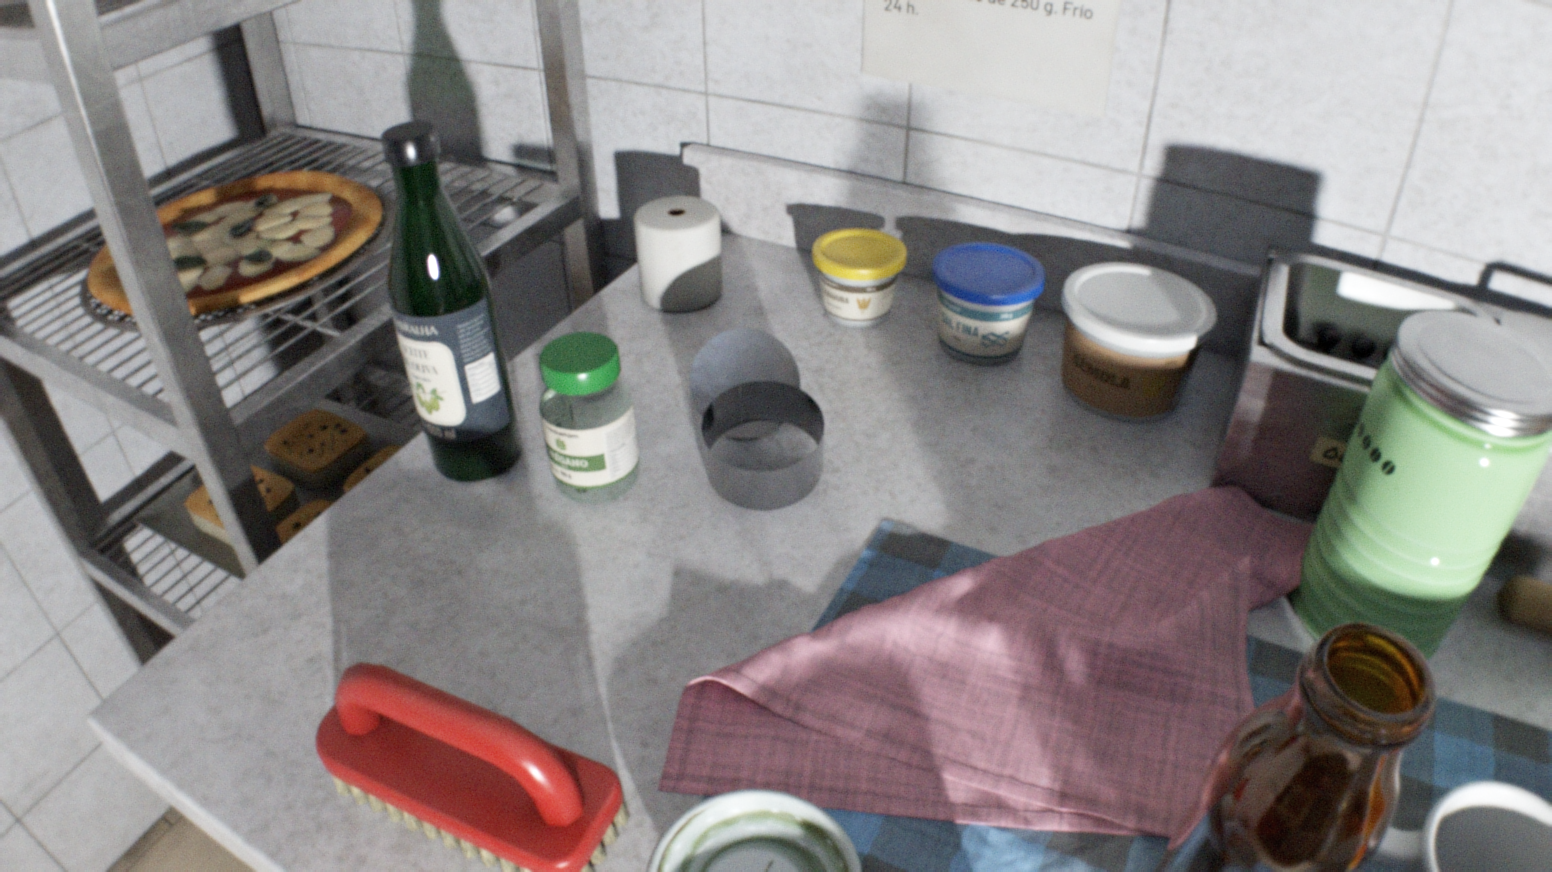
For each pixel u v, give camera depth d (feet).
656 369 2.558
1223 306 2.530
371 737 1.508
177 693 1.705
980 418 2.386
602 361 1.988
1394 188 2.208
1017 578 1.931
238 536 2.399
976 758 1.614
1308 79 2.177
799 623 1.875
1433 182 2.150
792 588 1.948
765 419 2.299
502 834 1.379
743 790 1.493
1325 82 2.160
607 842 1.496
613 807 1.436
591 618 1.885
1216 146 2.381
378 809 1.526
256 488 2.383
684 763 1.621
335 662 1.784
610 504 2.146
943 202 2.762
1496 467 1.409
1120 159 2.524
